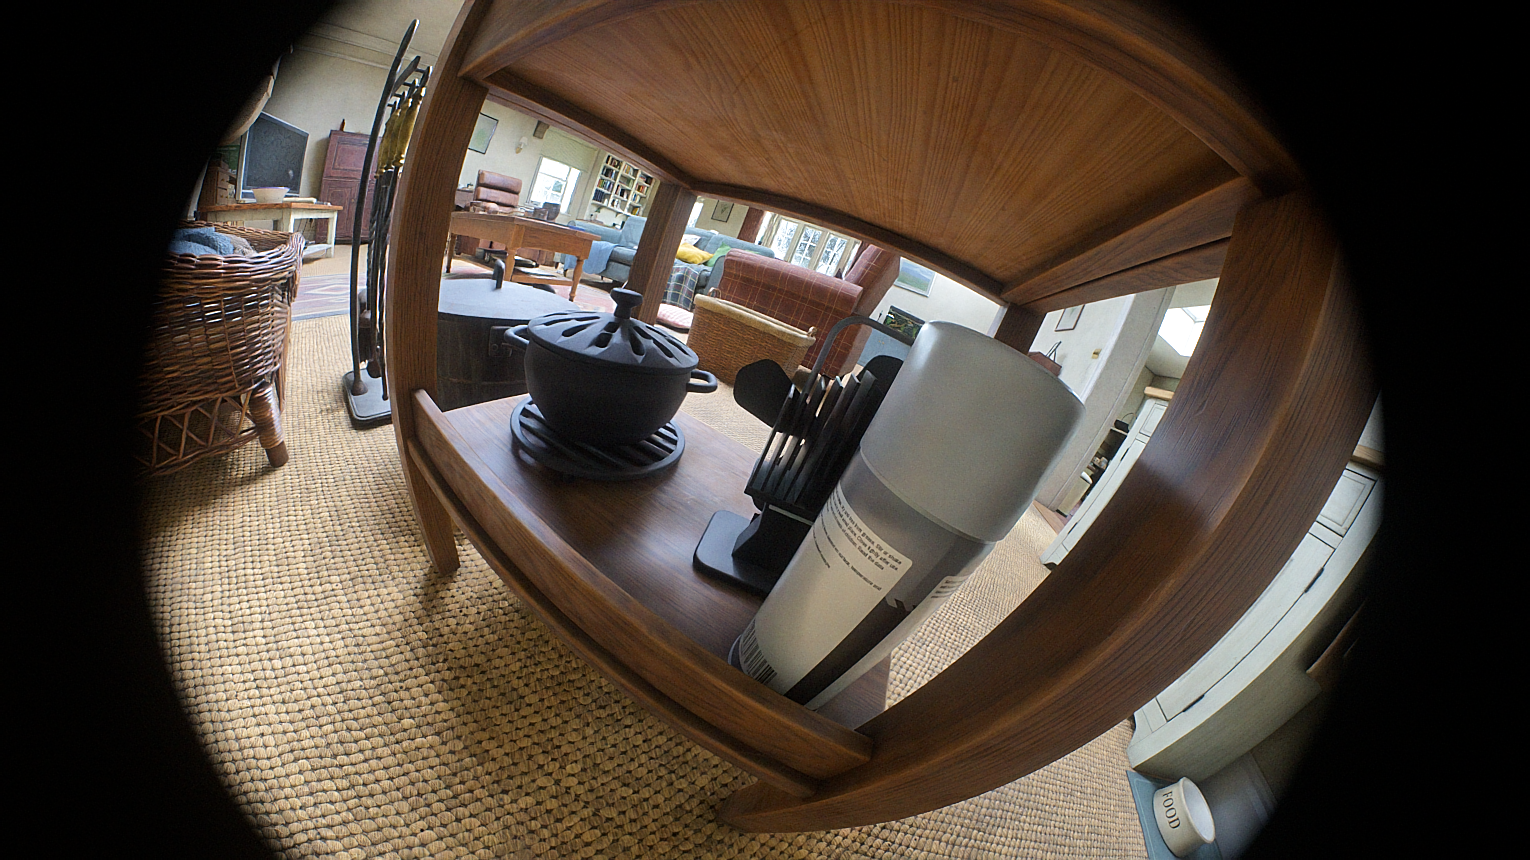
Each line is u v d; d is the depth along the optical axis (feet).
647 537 0.777
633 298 0.831
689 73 0.364
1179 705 0.833
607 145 0.726
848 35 0.204
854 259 16.137
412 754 0.438
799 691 0.436
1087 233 0.336
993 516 0.270
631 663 0.476
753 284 5.369
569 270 11.669
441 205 0.447
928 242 0.831
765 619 0.479
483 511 0.548
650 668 0.455
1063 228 0.373
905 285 15.958
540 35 0.203
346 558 0.729
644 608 0.457
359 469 1.045
